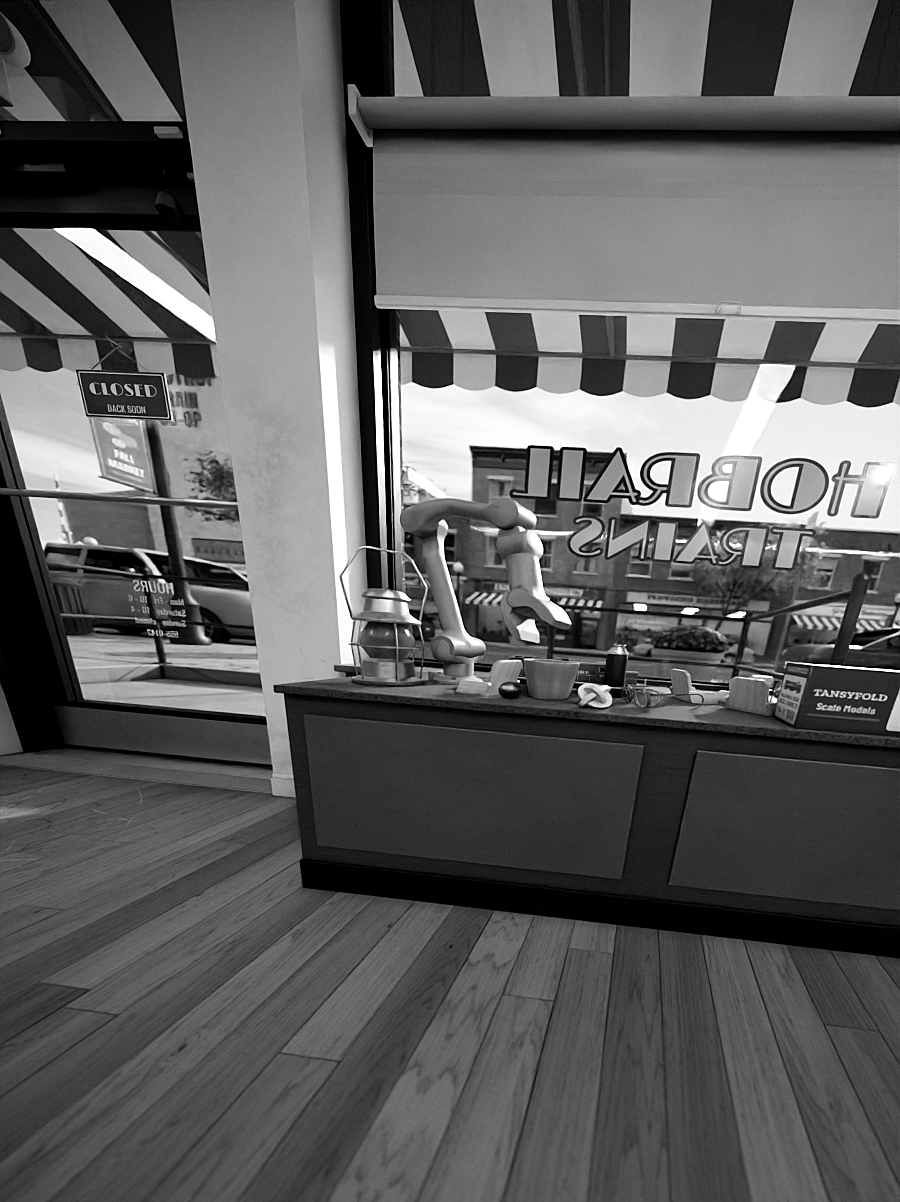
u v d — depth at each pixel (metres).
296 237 0.886
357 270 0.998
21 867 0.864
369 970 0.675
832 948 0.803
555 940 0.774
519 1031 0.590
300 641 1.159
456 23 1.255
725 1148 0.470
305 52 0.812
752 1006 0.663
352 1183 0.417
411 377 2.255
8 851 0.915
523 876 0.822
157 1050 0.527
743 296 0.936
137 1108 0.465
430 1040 0.567
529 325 2.047
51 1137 0.434
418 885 0.841
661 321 1.972
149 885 0.839
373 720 0.743
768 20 1.201
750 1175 0.448
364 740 0.754
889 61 1.244
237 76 0.816
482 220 0.934
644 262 0.932
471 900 0.841
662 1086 0.531
